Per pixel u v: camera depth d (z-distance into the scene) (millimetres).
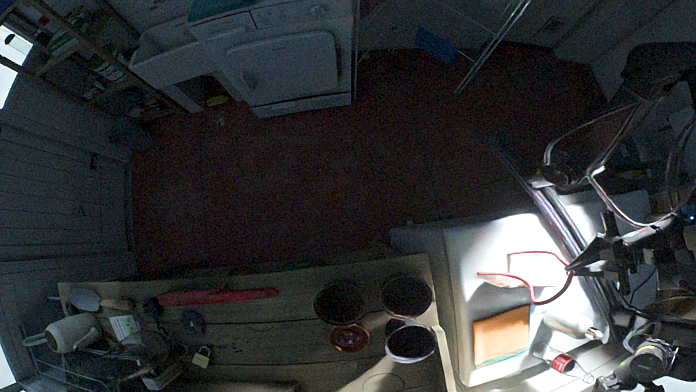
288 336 440
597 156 271
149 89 1011
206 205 1336
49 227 746
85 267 895
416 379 428
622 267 223
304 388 426
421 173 1352
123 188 1325
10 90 447
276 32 711
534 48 1472
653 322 282
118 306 412
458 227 478
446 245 506
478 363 430
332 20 692
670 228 173
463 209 1330
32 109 588
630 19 759
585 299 451
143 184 1353
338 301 446
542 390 392
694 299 371
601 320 443
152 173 1360
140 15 716
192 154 1371
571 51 1324
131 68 784
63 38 462
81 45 531
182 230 1320
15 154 556
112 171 1229
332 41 778
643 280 451
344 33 773
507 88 1422
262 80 965
